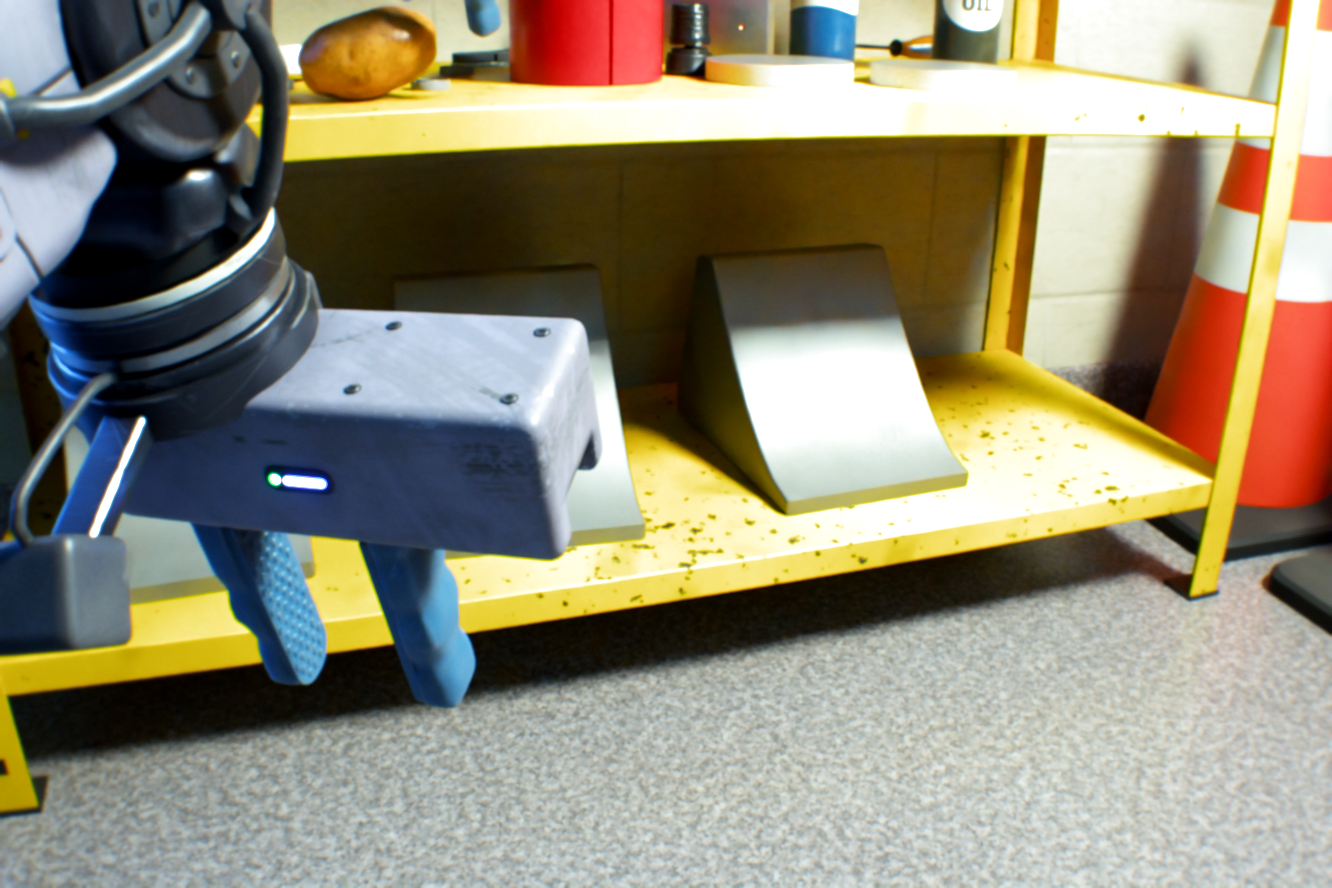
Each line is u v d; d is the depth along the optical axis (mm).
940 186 1423
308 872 813
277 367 273
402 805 888
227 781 904
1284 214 1048
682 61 1000
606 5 892
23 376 1135
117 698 1001
